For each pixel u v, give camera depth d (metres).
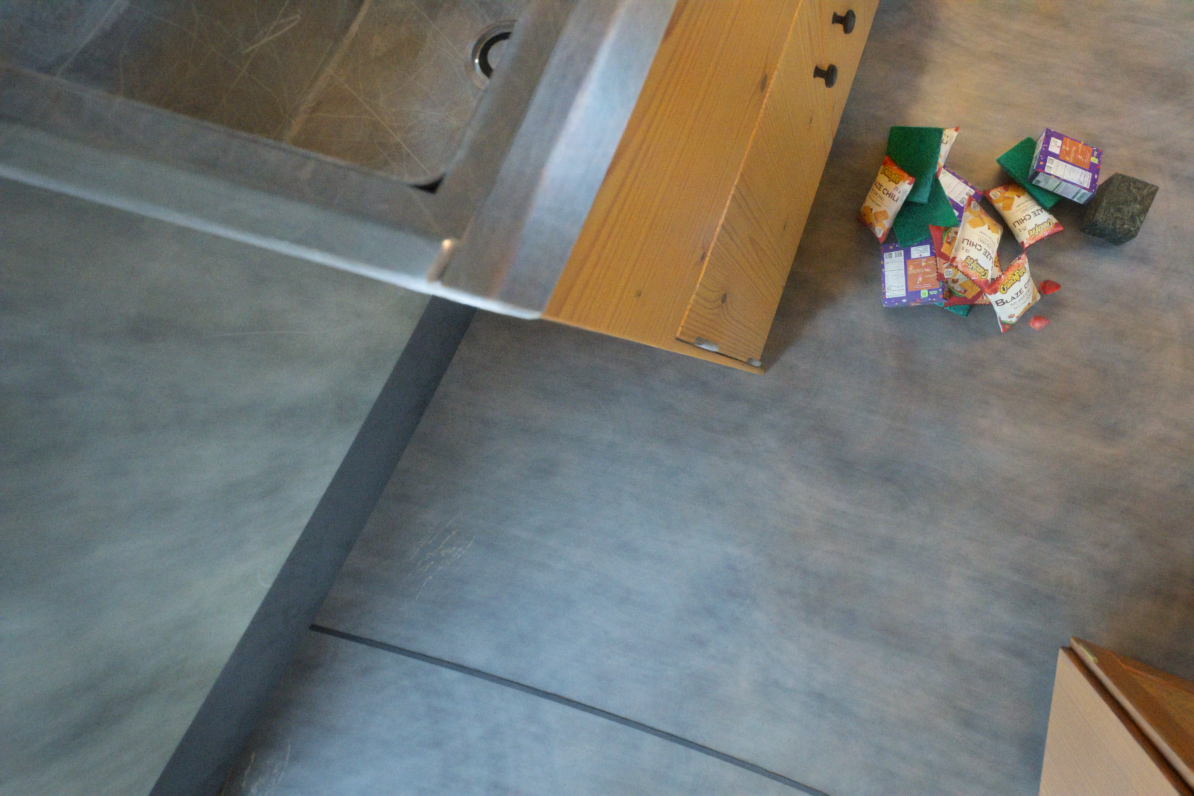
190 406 0.760
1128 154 1.227
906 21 1.309
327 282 0.865
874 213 1.112
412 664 1.023
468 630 1.033
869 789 0.973
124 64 0.486
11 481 0.643
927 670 1.008
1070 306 1.152
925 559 1.047
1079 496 1.070
